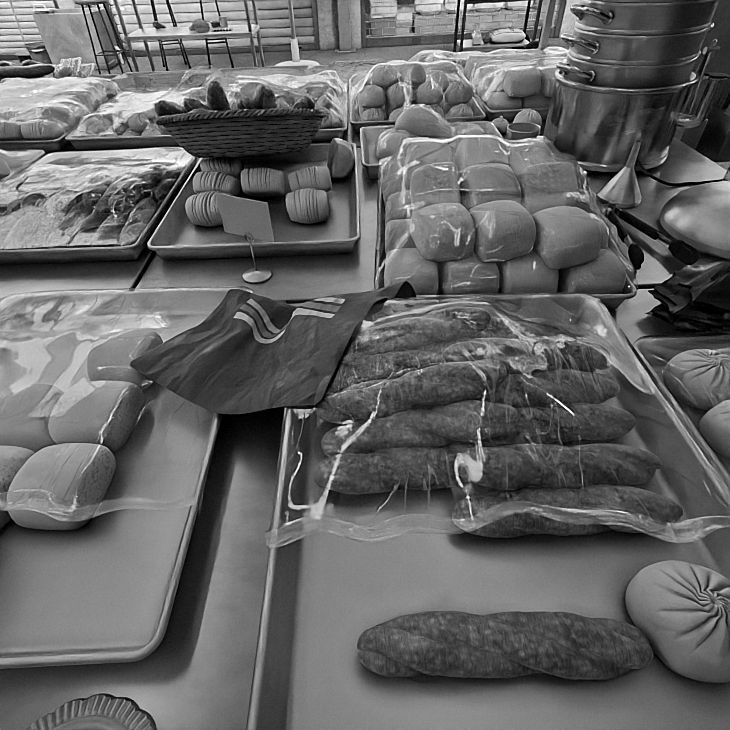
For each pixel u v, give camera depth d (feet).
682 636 1.138
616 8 3.255
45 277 2.998
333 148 3.802
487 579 1.389
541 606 1.331
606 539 1.466
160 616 1.368
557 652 1.145
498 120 4.620
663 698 1.172
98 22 17.852
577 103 3.659
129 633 1.449
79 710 1.309
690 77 3.700
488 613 1.322
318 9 19.118
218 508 1.757
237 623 1.465
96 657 1.295
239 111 3.158
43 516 1.626
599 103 3.552
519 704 1.170
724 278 2.222
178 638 1.442
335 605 1.351
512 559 1.430
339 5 18.624
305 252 3.063
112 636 1.445
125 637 1.441
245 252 3.049
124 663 1.399
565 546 1.454
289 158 4.309
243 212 2.650
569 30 19.765
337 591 1.379
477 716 1.155
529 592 1.359
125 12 19.258
